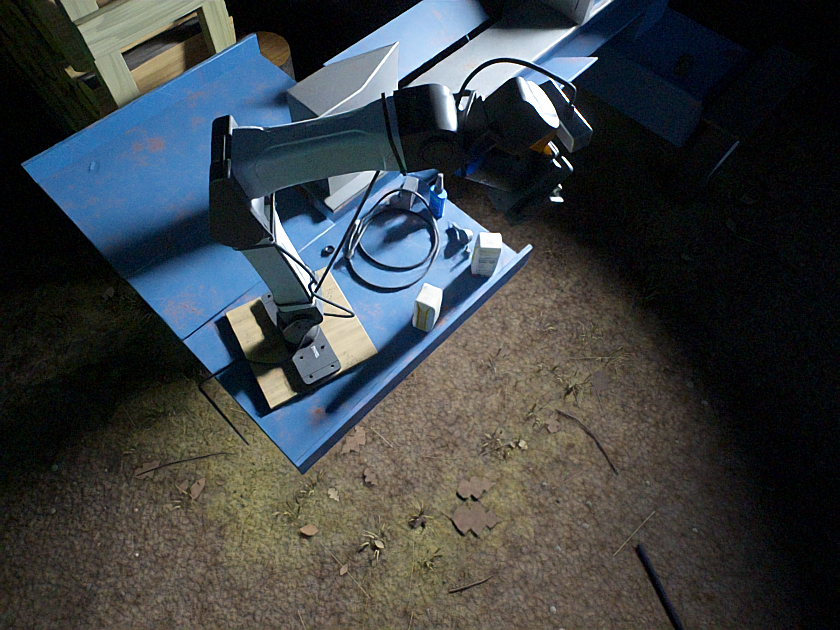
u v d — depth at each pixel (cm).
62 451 158.8
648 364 175.3
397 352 101.1
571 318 182.2
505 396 169.4
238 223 64.4
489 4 202.5
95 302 180.7
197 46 138.9
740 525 154.1
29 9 120.1
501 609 143.2
